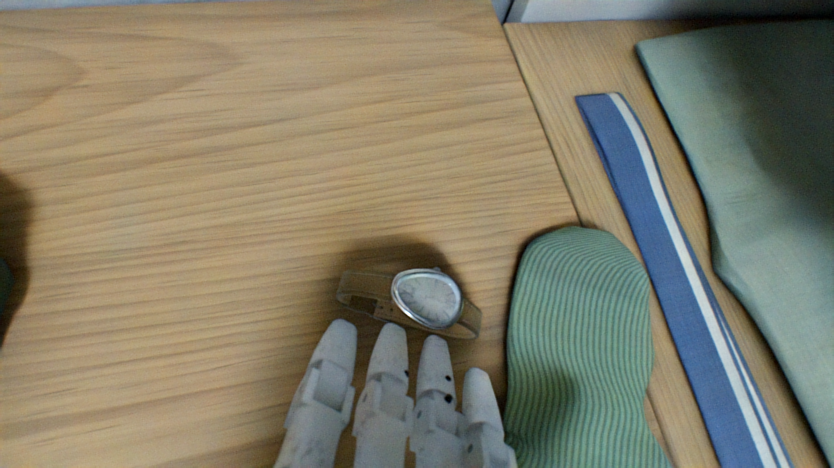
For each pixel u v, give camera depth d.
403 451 0.117
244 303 0.209
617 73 0.317
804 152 0.305
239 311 0.207
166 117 0.241
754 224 0.261
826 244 0.247
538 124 0.284
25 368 0.182
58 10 0.257
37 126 0.226
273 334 0.205
